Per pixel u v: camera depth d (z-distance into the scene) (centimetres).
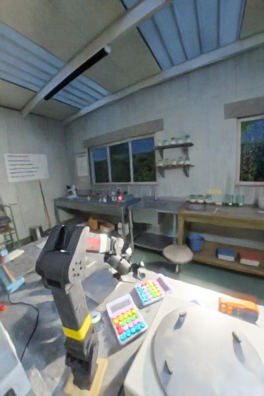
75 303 26.6
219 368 24.3
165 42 149.2
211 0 102.1
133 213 221.9
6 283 61.4
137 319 46.2
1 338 23.8
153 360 27.7
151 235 259.1
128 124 255.1
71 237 27.9
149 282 63.7
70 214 396.6
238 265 148.6
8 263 77.7
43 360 35.8
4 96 217.6
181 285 62.2
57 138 349.0
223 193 190.6
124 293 60.6
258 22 116.3
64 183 376.1
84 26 121.1
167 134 219.4
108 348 38.9
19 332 43.5
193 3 105.0
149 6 99.0
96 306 54.4
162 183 241.6
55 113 308.6
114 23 119.2
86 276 73.0
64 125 362.8
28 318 48.8
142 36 141.0
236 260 157.5
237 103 159.2
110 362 35.3
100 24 120.5
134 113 243.7
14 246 266.6
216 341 29.1
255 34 128.6
